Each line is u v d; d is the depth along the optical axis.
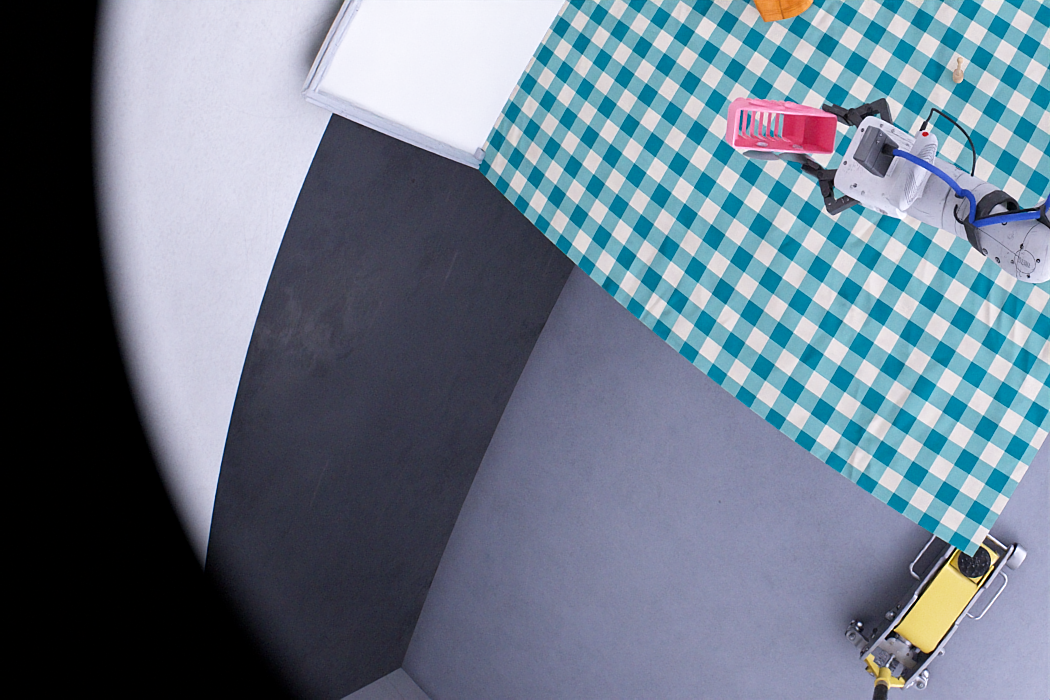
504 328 1.966
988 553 1.924
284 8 0.843
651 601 2.001
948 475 1.270
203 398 0.827
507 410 2.152
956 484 1.266
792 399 1.312
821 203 1.389
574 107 1.452
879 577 2.009
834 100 1.431
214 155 0.775
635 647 1.961
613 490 2.089
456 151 1.333
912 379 1.312
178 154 0.692
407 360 1.525
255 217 0.906
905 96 1.426
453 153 1.325
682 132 1.430
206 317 0.817
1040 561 1.999
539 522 2.064
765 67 1.451
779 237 1.378
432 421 1.729
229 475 0.918
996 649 1.937
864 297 1.348
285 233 0.995
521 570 2.022
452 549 2.035
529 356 2.192
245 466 0.971
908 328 1.333
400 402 1.543
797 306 1.349
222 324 0.863
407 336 1.496
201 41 0.688
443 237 1.519
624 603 1.999
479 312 1.797
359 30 0.966
